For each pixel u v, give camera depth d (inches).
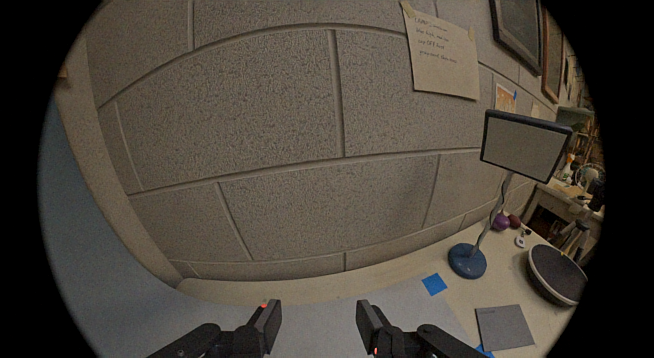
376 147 9.41
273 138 8.39
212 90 6.64
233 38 5.66
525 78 7.59
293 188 9.82
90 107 3.81
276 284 12.40
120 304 3.96
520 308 4.46
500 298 6.20
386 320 2.64
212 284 11.69
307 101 7.81
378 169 10.07
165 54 4.86
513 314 4.47
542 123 3.21
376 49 6.84
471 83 7.76
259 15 5.23
